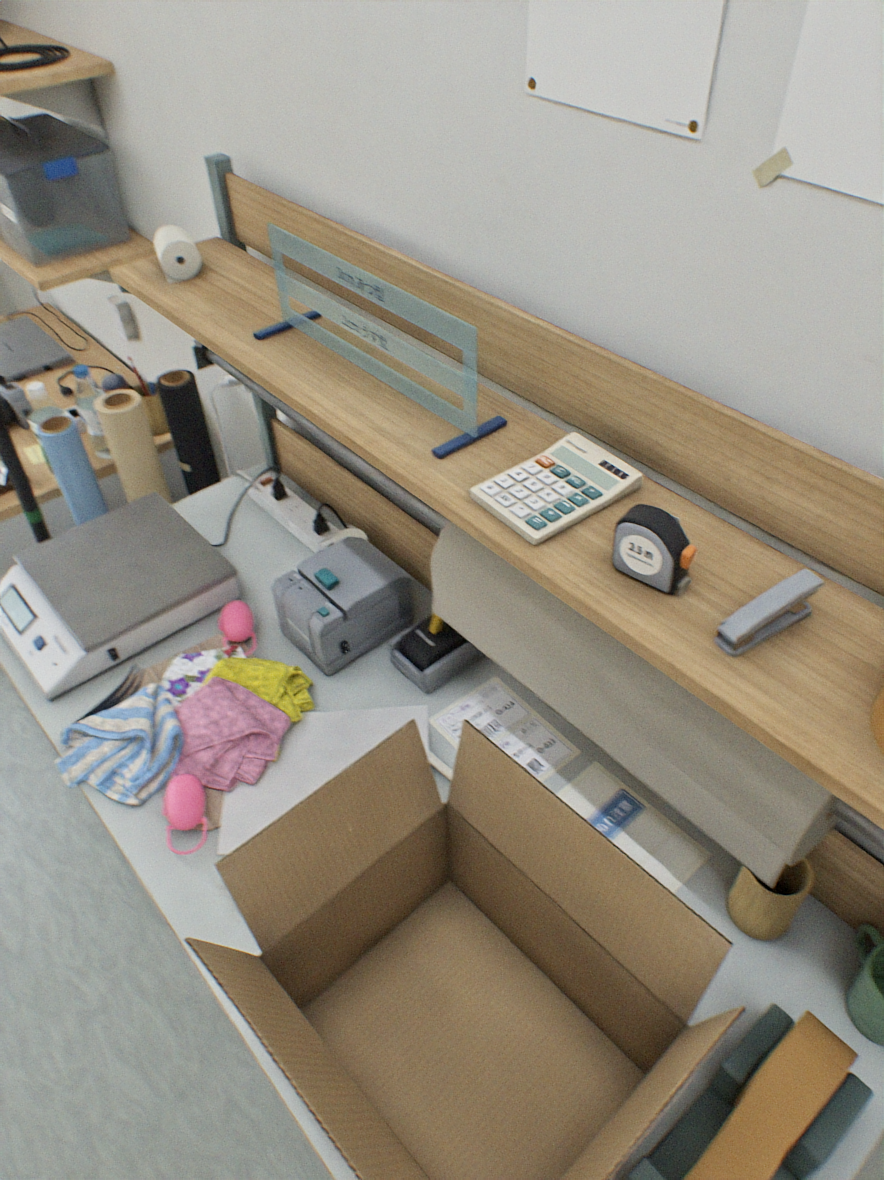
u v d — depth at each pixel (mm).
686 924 713
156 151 1522
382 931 980
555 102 818
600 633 872
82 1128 1609
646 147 766
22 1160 1574
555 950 898
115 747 1163
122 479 1784
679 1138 832
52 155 1559
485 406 987
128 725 1164
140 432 1714
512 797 834
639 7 707
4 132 1669
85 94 1590
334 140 1111
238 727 1141
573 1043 905
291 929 827
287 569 1463
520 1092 873
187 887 1047
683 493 931
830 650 705
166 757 1136
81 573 1359
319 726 1216
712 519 830
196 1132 1600
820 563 834
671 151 749
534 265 941
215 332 1133
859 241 662
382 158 1054
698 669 693
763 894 926
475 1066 891
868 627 722
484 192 947
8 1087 1662
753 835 791
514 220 932
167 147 1482
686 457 847
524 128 862
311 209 1228
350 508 1502
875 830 759
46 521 1861
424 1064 894
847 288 687
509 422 961
